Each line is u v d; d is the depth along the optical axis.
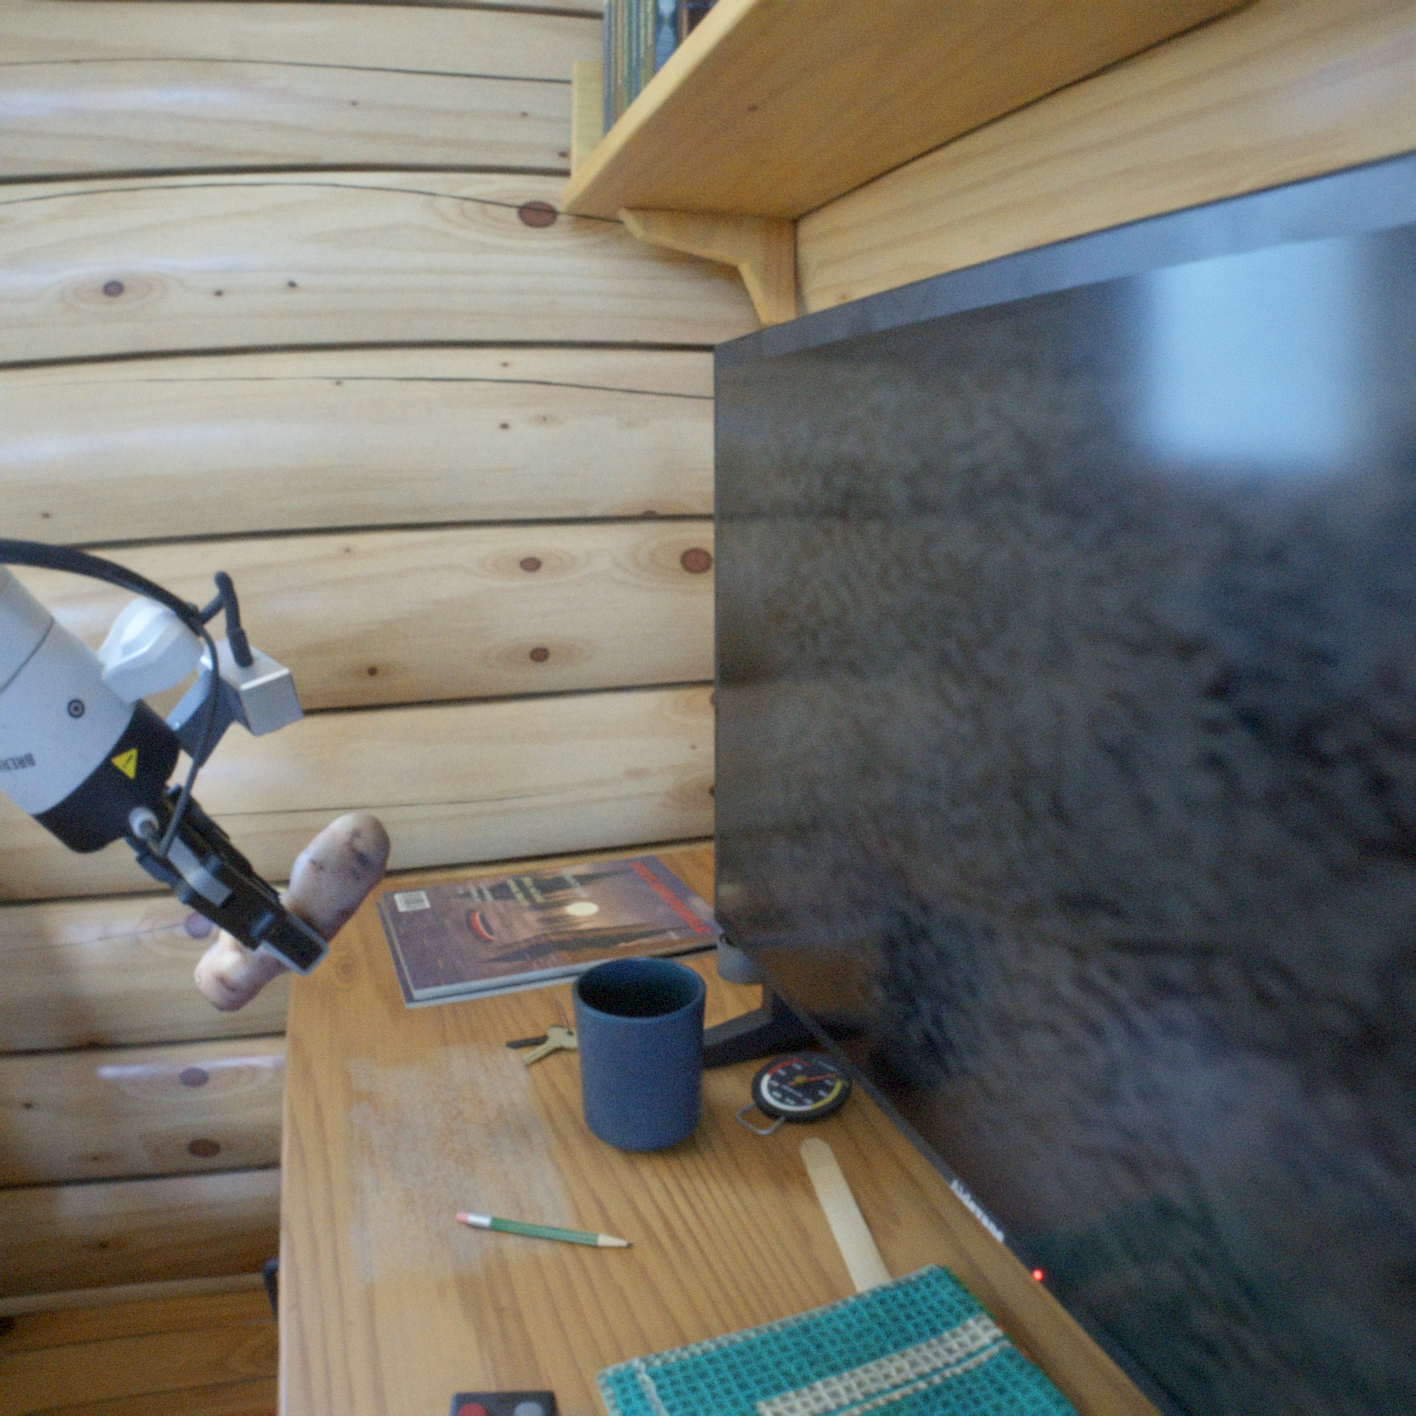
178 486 0.883
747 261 0.915
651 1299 0.456
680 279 0.993
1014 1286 0.452
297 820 0.974
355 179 0.887
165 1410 0.870
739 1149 0.581
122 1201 0.993
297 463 0.913
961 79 0.545
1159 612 0.311
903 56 0.516
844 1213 0.516
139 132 0.804
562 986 0.787
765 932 0.663
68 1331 0.954
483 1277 0.468
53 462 0.836
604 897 0.925
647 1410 0.379
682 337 1.022
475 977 0.769
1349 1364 0.234
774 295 0.930
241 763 0.952
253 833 0.963
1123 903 0.334
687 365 1.025
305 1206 0.513
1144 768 0.322
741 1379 0.393
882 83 0.560
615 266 0.970
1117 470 0.323
